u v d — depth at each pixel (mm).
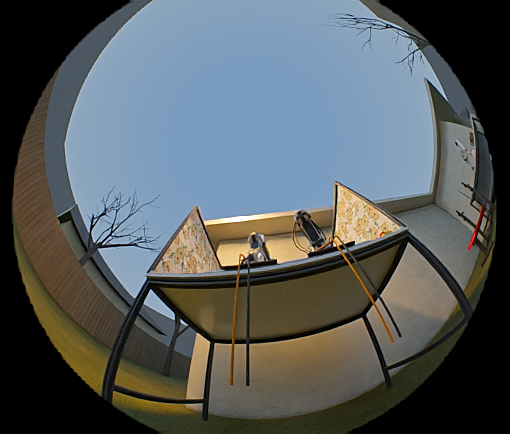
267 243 2395
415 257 1293
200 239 1221
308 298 577
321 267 449
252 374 705
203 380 618
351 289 580
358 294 615
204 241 1295
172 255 782
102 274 4008
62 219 2805
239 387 582
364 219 839
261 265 525
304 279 513
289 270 473
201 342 1002
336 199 1229
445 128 1097
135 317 340
